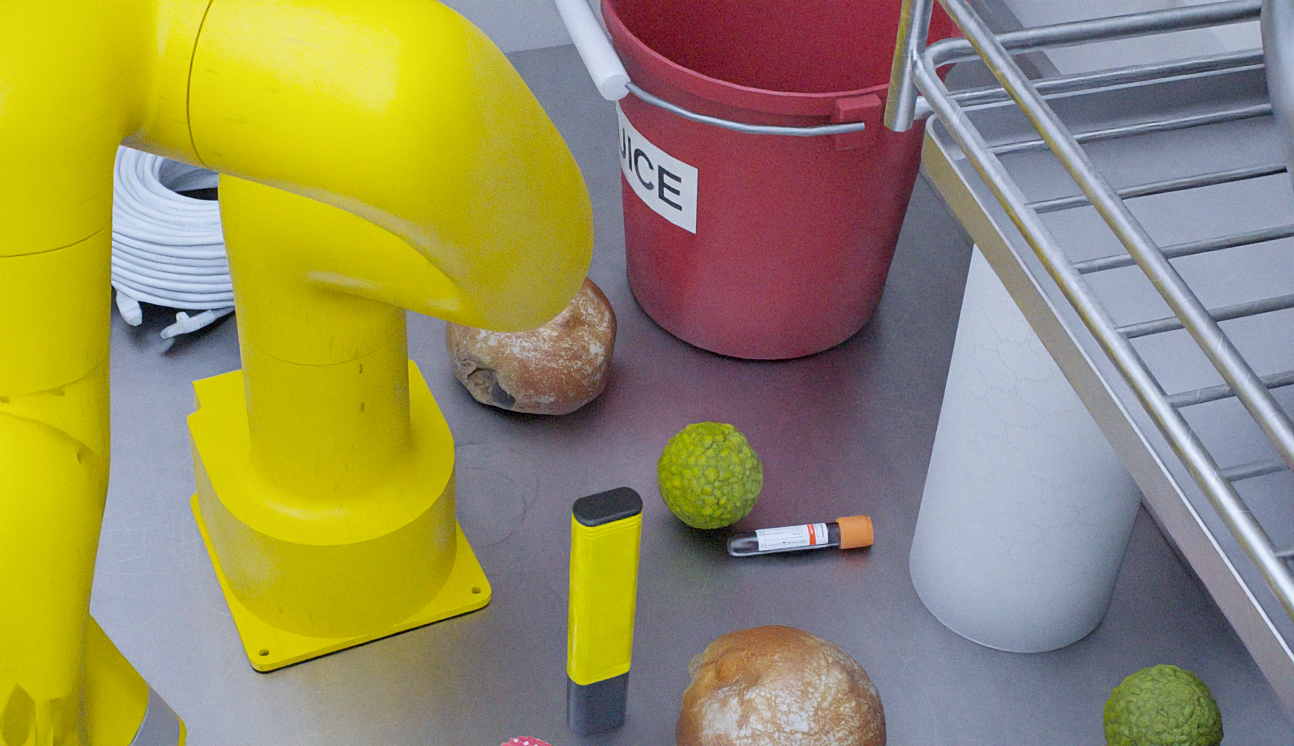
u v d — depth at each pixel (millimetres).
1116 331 549
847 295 1195
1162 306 620
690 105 1088
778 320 1189
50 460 654
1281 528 553
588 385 1160
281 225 884
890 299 1266
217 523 1030
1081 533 1002
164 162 1250
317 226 878
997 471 986
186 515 1098
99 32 649
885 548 1111
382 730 1001
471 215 728
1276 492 563
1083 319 557
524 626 1056
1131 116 688
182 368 1183
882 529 1122
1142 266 522
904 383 1210
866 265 1186
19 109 618
